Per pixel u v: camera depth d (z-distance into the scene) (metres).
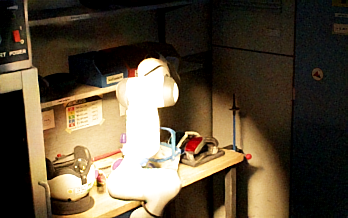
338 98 2.900
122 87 2.112
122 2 2.671
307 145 3.085
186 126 3.437
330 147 2.990
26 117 2.004
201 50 3.417
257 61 3.224
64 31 2.732
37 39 2.639
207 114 3.552
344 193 2.990
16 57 1.938
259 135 3.323
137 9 2.598
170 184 2.029
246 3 3.188
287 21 3.037
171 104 2.112
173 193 2.037
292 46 3.048
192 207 3.603
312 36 2.928
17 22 1.918
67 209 2.370
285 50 3.083
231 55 3.342
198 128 3.516
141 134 2.018
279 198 3.317
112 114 3.023
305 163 3.117
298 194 3.192
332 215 3.068
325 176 3.047
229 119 3.454
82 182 2.333
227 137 3.494
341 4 2.782
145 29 3.084
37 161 2.066
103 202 2.464
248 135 3.379
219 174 3.604
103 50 2.837
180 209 3.527
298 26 2.970
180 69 2.903
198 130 3.519
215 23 3.375
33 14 2.429
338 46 2.841
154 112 2.040
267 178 3.348
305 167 3.123
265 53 3.180
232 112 3.426
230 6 3.268
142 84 2.100
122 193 2.035
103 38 2.899
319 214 3.123
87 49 2.842
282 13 3.048
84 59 2.620
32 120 2.022
